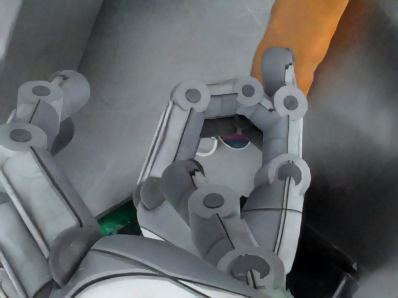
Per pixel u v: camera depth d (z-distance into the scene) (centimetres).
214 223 28.6
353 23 48.2
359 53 48.8
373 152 51.3
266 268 26.4
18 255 24.7
